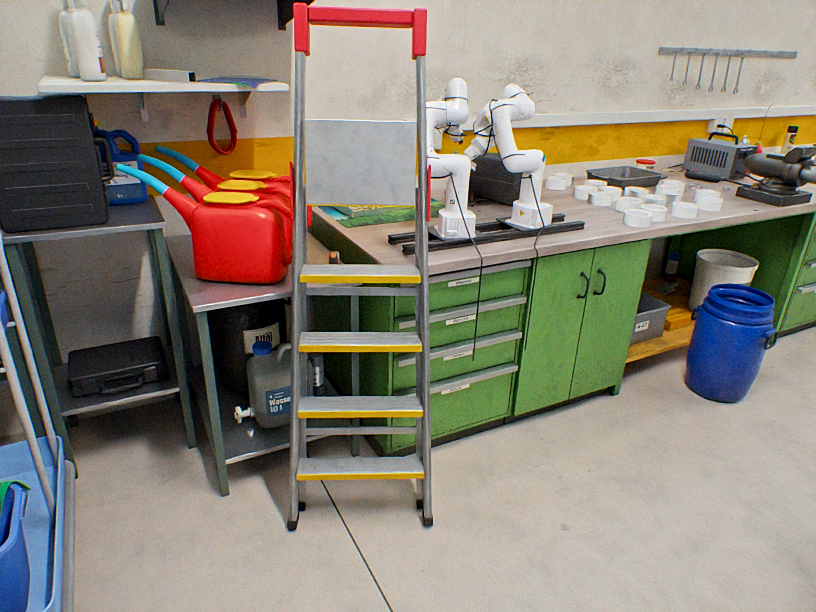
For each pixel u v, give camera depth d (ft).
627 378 9.716
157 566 6.006
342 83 8.118
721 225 8.507
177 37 6.977
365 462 6.465
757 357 8.698
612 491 7.233
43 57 6.454
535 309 7.513
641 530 6.663
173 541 6.307
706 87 11.521
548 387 8.258
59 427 6.793
